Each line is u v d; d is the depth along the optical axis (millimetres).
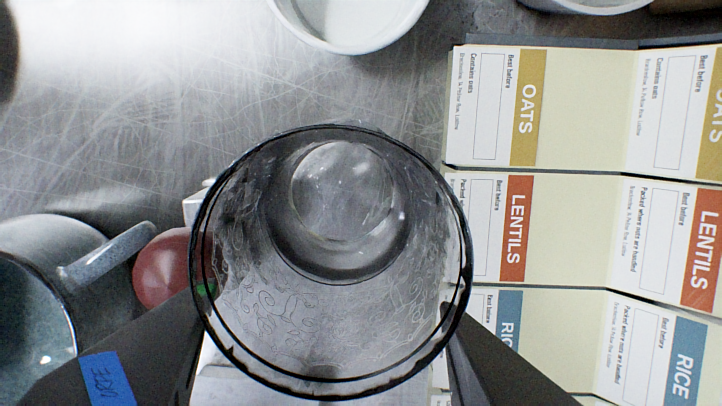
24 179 261
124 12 248
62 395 98
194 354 132
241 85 255
